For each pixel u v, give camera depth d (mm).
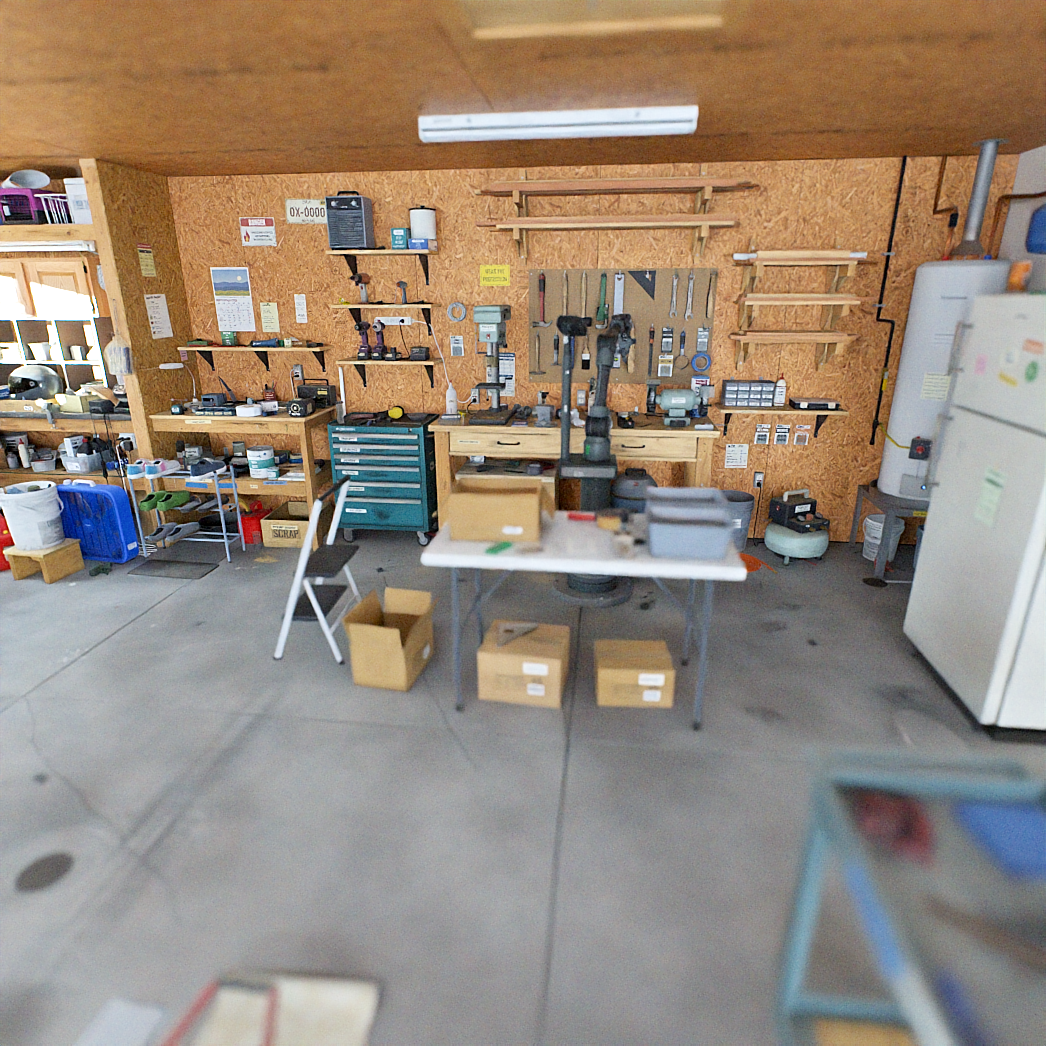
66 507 4345
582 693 2966
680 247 4228
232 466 4384
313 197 4413
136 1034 1600
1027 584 2401
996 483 2562
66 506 4388
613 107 2837
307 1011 1654
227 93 2616
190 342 4686
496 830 2214
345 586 3505
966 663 2723
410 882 2021
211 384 4946
